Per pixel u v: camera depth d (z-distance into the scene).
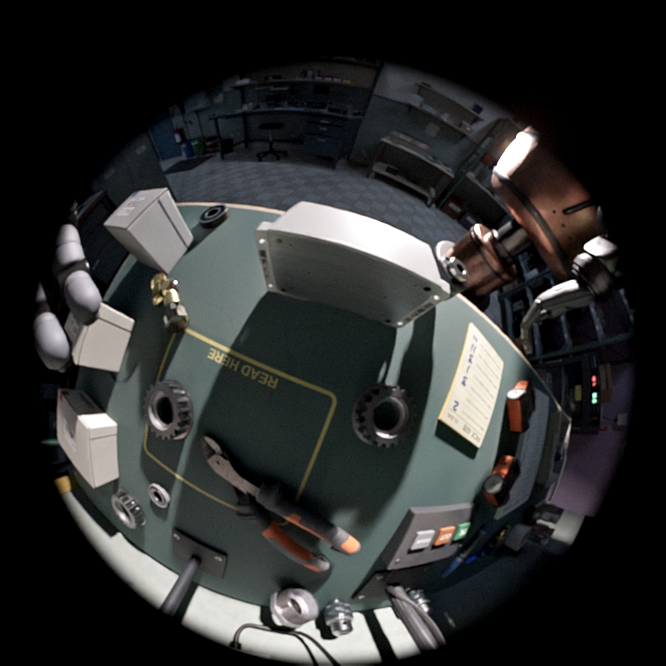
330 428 0.160
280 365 0.161
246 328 0.160
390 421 0.171
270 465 0.144
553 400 0.287
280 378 0.159
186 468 0.123
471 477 0.181
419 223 1.462
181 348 0.143
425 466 0.171
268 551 0.120
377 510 0.153
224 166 1.199
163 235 0.107
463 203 1.491
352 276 0.124
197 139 0.823
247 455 0.141
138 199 0.060
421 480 0.167
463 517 0.150
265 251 0.119
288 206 1.191
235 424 0.144
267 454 0.145
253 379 0.154
